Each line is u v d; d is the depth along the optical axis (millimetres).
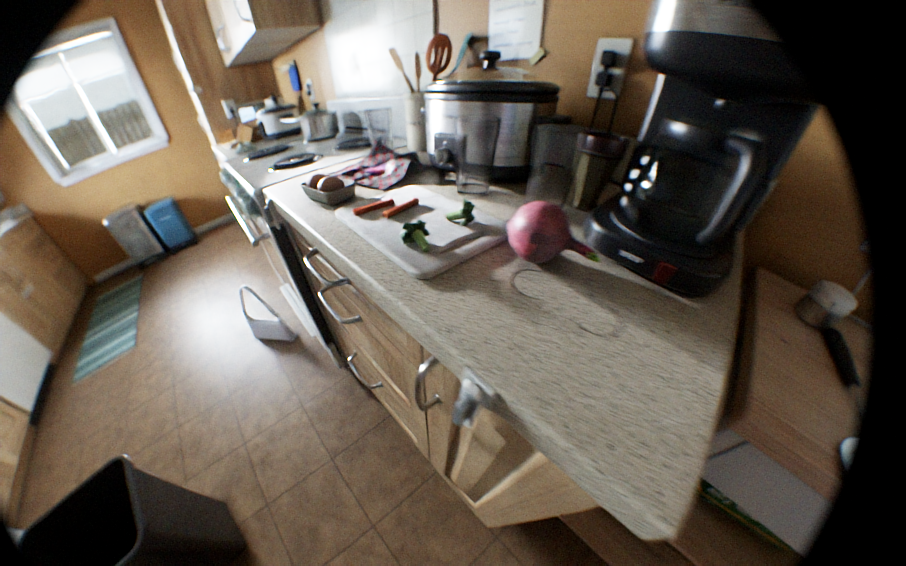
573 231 360
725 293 250
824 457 151
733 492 236
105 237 2075
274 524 818
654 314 237
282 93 1691
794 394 200
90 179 1769
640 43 352
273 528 809
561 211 263
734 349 316
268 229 716
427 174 574
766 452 188
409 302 272
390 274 309
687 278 235
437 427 534
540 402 186
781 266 341
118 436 1044
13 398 932
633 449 153
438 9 592
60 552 425
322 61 1125
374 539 786
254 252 2225
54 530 423
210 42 1283
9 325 1071
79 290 1916
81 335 1617
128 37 1418
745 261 389
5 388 908
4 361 960
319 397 1189
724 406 261
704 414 161
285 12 848
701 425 156
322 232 401
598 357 208
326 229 408
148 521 462
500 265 308
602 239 293
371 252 347
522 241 275
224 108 1566
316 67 1192
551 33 450
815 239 283
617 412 173
